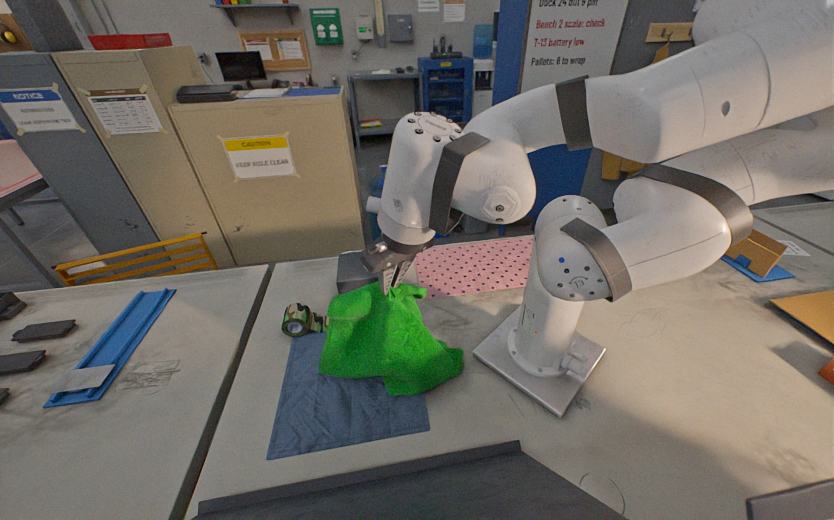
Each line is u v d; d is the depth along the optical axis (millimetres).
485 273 852
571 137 362
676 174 367
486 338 660
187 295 809
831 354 630
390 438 519
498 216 325
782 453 489
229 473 483
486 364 621
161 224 2094
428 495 369
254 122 1854
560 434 519
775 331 678
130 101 1701
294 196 2136
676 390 576
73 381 597
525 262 887
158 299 777
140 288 834
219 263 2320
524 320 569
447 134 312
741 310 728
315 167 2053
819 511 218
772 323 696
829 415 534
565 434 518
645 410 547
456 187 316
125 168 1877
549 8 1770
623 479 466
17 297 786
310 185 2113
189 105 1756
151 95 1704
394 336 528
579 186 2460
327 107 1873
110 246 2119
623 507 439
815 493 217
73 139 1755
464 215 2544
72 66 1586
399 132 308
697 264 344
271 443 516
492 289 800
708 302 751
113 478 481
